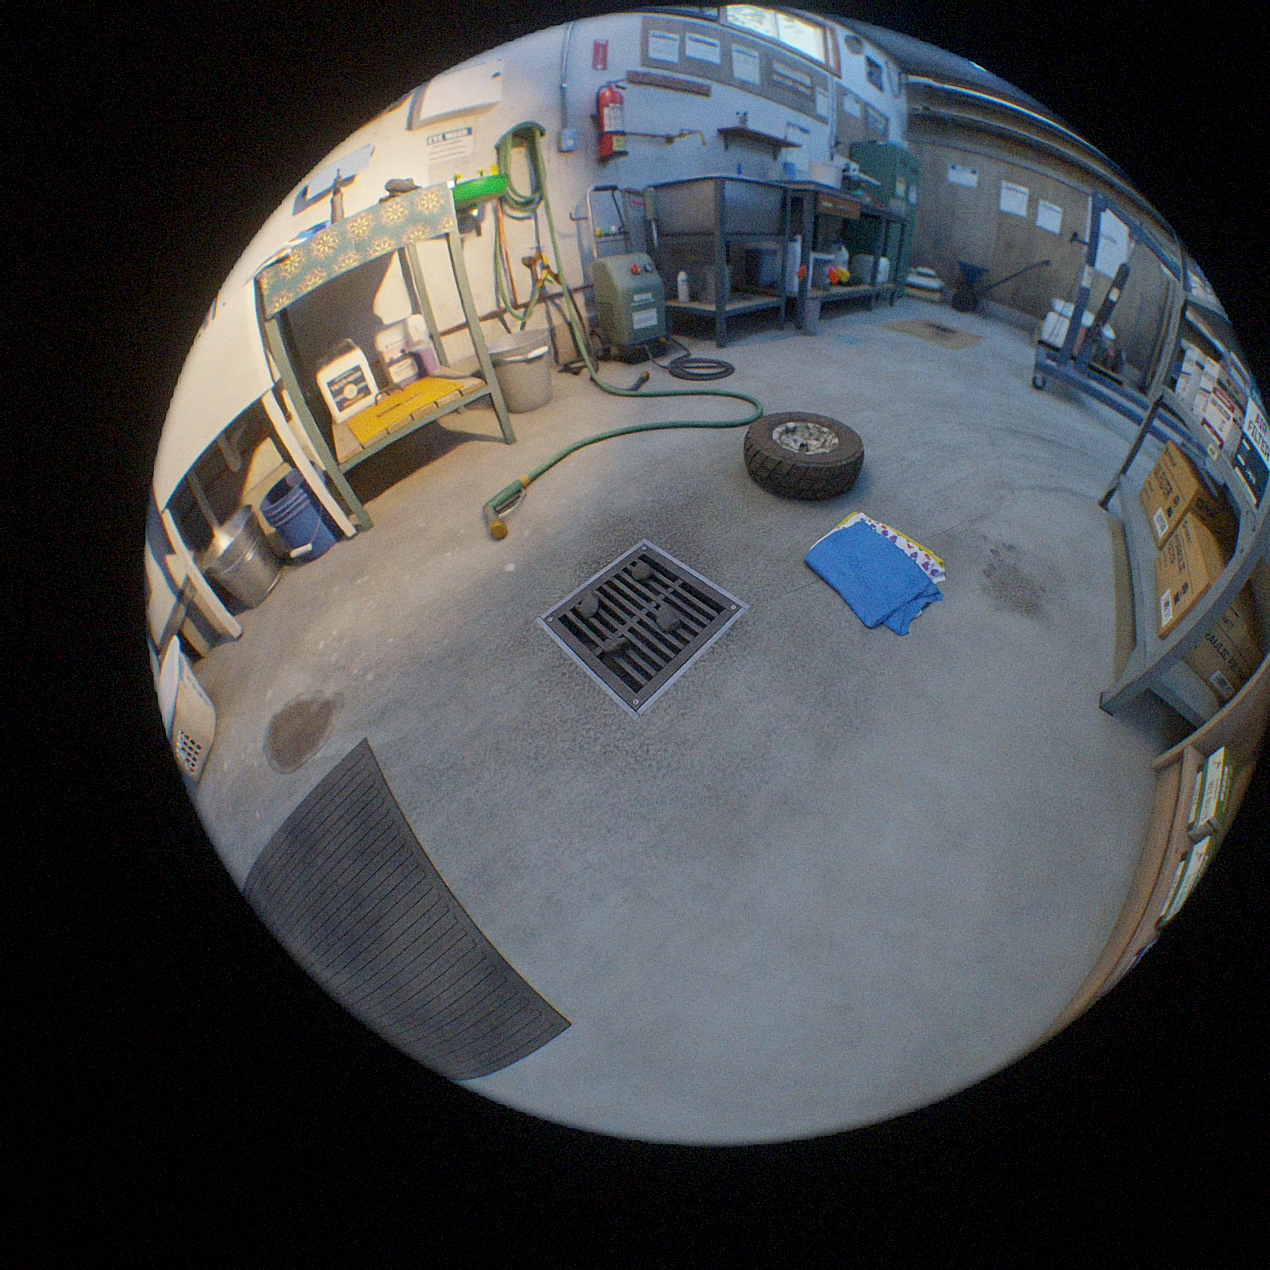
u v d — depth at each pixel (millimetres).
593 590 766
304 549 791
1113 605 705
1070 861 372
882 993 305
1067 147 1165
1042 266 2715
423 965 287
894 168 2170
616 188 1246
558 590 767
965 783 494
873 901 397
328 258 443
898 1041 242
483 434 1276
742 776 527
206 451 582
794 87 1448
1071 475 1103
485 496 1002
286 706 538
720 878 432
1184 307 390
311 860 340
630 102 1057
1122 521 935
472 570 809
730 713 594
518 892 402
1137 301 2051
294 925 212
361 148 353
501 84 539
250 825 320
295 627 683
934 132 2287
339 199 361
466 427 1335
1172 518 594
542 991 307
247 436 756
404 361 1045
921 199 3099
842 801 496
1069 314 2509
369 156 429
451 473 1102
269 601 738
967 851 425
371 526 929
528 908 388
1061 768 481
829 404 1358
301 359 784
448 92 400
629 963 350
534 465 1099
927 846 439
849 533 823
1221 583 278
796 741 560
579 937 369
